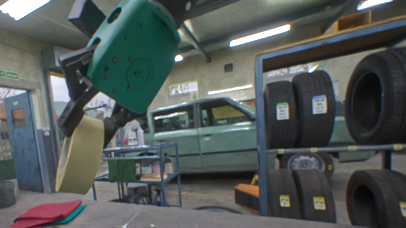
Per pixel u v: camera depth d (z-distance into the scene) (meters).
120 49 0.205
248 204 2.367
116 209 0.464
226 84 6.245
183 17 0.226
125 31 0.199
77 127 0.245
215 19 4.088
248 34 4.807
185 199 2.941
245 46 5.876
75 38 4.060
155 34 0.218
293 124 1.344
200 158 3.353
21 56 3.588
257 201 2.232
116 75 0.219
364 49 1.494
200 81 6.593
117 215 0.429
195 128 3.340
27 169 4.290
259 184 1.914
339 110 5.128
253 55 5.814
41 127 3.872
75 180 0.246
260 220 0.344
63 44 4.271
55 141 4.088
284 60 1.604
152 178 1.979
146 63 0.233
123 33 0.199
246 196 2.382
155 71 0.246
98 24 0.242
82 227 0.388
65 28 3.597
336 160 4.358
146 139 3.768
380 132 1.212
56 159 4.140
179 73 6.881
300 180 1.463
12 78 3.427
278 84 1.444
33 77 3.771
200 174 4.353
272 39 5.563
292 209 1.406
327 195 1.340
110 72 0.213
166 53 0.241
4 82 3.314
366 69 1.337
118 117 0.288
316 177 1.435
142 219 0.397
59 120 0.245
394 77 1.113
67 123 0.241
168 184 3.832
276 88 1.423
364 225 1.595
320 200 1.340
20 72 3.559
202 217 0.378
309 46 1.272
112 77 0.218
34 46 3.819
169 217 0.393
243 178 3.703
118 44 0.202
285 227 0.315
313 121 1.283
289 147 1.463
